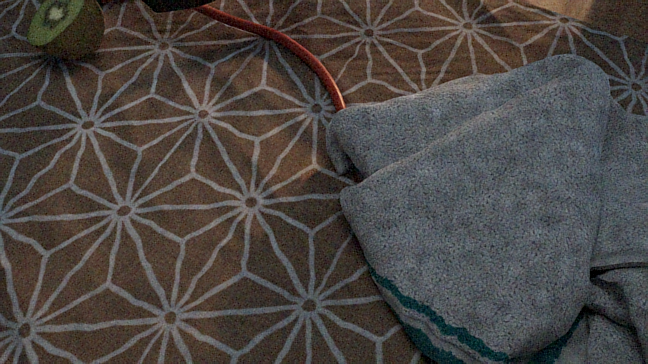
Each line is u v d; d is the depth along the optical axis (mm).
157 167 412
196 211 396
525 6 512
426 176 349
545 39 490
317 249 382
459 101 377
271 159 420
